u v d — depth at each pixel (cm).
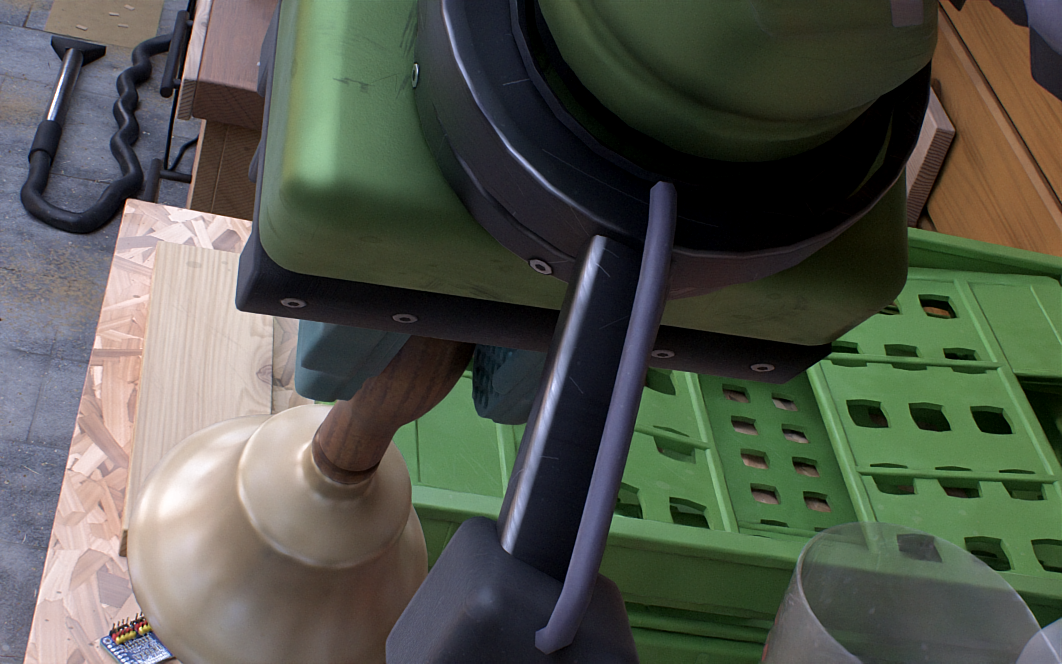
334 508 44.2
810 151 24.6
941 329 111.7
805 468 108.4
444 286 27.4
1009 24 143.7
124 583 85.7
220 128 147.1
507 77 23.6
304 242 26.0
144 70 326.7
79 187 294.5
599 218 22.9
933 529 95.2
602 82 22.2
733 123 21.9
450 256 26.3
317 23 25.8
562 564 22.8
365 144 25.3
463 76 22.9
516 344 30.1
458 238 25.8
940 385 106.6
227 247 111.8
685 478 93.6
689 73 21.0
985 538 95.4
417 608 23.2
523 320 29.0
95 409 95.7
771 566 85.3
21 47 328.0
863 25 18.4
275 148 26.3
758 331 28.8
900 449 100.8
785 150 22.8
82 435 93.7
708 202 23.9
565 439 22.9
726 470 104.7
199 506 46.8
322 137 25.2
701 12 19.9
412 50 25.9
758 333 28.9
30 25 335.6
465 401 91.3
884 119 25.1
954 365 108.3
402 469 46.0
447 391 39.1
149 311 101.1
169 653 82.3
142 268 107.5
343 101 25.4
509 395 36.4
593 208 22.9
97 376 98.0
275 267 27.6
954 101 151.8
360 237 25.7
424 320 29.2
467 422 89.9
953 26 157.0
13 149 298.8
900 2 17.5
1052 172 132.2
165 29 348.4
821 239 23.8
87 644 81.8
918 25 19.0
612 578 85.1
